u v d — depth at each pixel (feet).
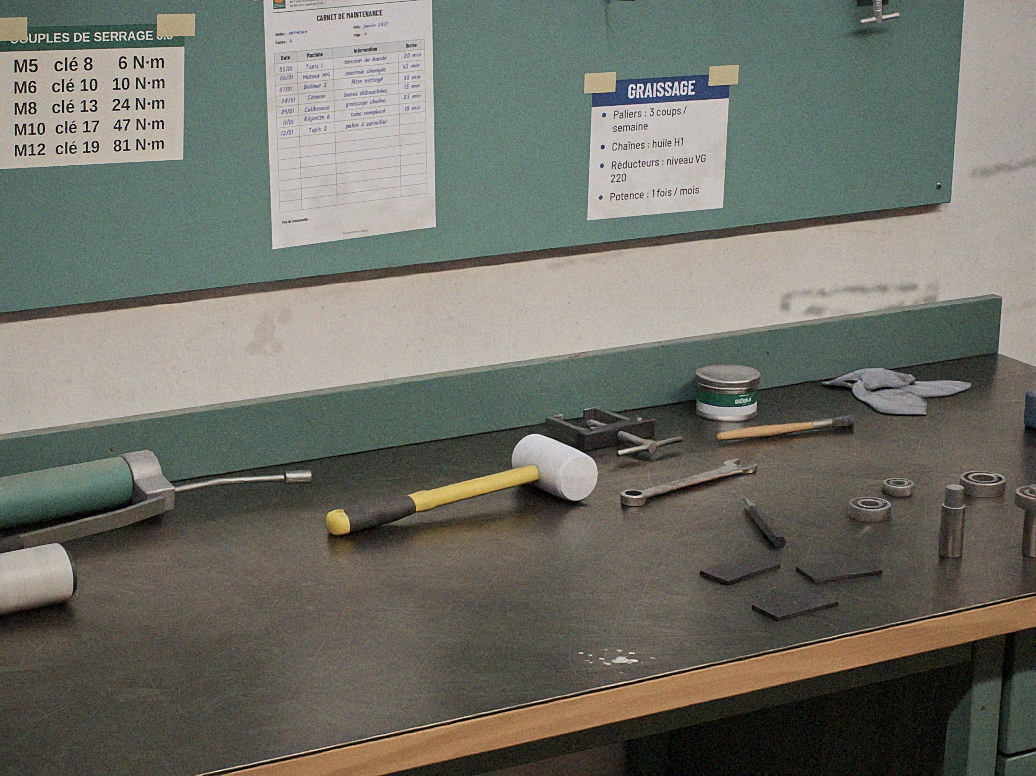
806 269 10.656
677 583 8.357
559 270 10.022
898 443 9.900
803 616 8.086
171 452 9.263
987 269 11.175
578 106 9.785
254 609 8.069
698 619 8.046
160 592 8.202
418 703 7.365
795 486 9.362
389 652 7.738
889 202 10.698
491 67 9.543
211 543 8.661
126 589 8.223
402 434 9.751
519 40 9.575
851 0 10.324
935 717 8.949
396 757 7.190
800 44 10.250
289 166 9.214
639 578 8.397
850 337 10.771
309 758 7.040
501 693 7.446
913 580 8.420
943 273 11.050
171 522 8.864
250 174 9.145
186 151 8.995
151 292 9.065
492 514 9.001
